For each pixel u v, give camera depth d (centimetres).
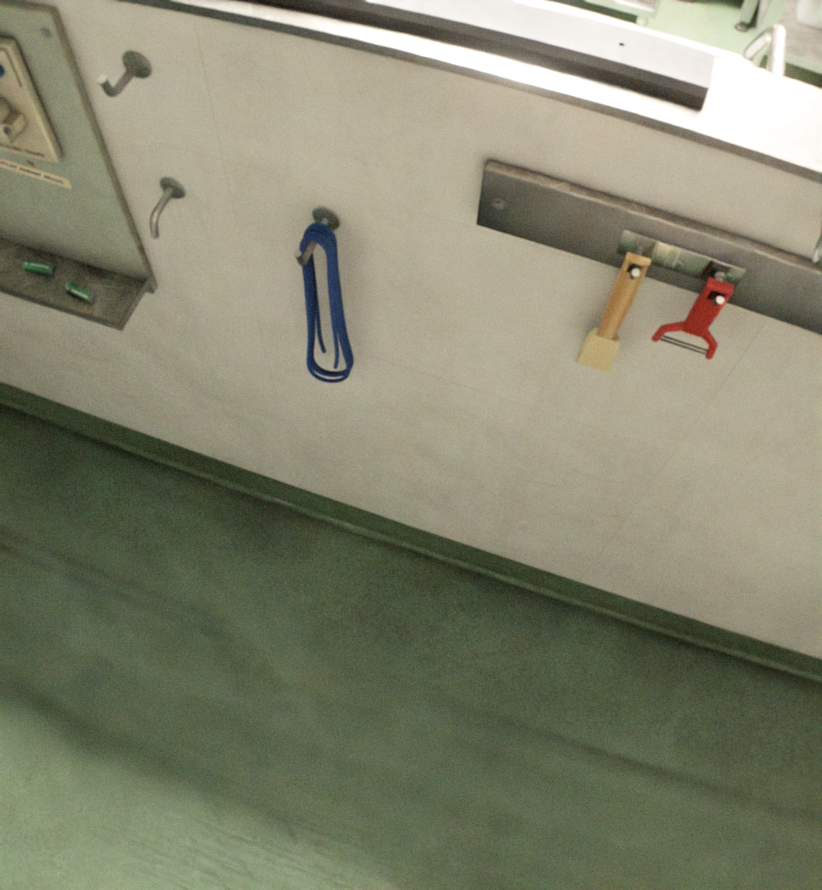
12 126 84.6
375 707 157.1
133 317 125.5
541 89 64.6
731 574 133.2
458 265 88.7
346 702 157.3
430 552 171.3
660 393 96.3
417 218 84.3
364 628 164.1
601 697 159.3
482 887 142.6
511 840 146.6
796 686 160.9
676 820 148.7
